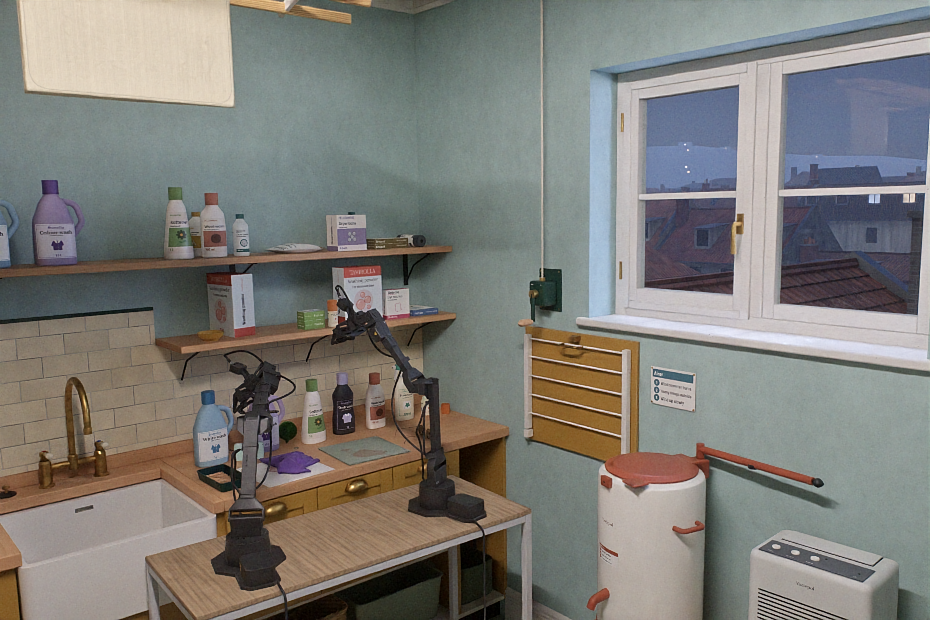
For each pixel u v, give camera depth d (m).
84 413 2.621
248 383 2.777
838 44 2.390
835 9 2.235
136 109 2.926
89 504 2.786
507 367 3.431
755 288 2.675
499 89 3.302
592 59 2.912
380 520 2.647
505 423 3.476
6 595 2.246
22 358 2.748
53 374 2.817
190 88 1.842
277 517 2.770
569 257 3.094
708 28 2.542
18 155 2.692
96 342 2.901
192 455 3.113
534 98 3.154
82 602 2.341
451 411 3.732
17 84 2.672
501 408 3.487
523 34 3.166
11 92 2.663
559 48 3.029
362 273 3.353
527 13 3.139
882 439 2.251
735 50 2.602
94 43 1.702
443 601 3.466
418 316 3.562
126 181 2.926
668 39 2.659
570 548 3.245
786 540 2.265
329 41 3.415
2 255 2.506
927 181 2.247
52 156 2.760
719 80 2.698
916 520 2.203
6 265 2.519
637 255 3.038
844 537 2.363
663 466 2.527
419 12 3.649
